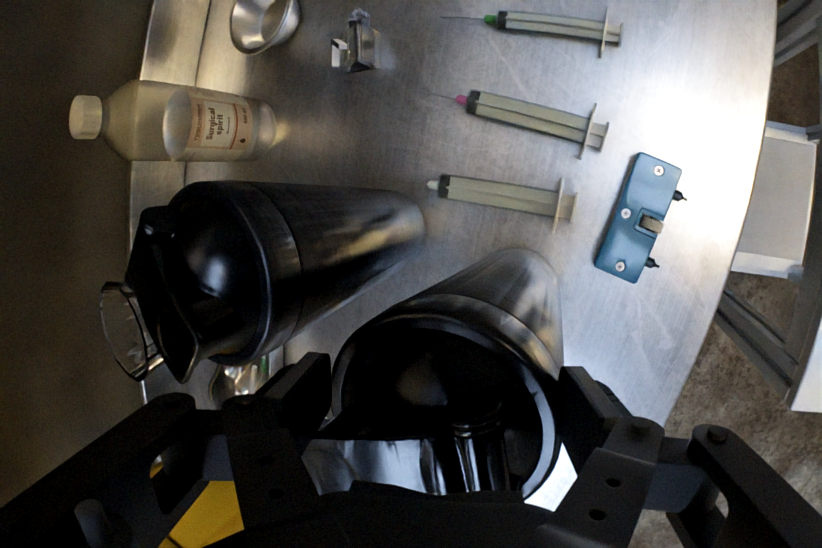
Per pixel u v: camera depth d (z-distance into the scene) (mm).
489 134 292
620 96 247
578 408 98
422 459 99
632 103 244
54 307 327
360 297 366
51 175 297
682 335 255
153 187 408
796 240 646
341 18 325
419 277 337
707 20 207
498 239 304
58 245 321
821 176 231
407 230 286
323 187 226
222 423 82
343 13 323
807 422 836
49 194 299
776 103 780
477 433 93
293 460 58
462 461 96
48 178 294
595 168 264
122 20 312
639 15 228
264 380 445
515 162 288
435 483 98
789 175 633
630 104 245
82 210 341
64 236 326
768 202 667
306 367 111
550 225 285
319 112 351
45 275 312
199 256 143
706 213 235
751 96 205
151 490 61
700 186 234
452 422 95
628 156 253
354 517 53
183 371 131
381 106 325
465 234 314
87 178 337
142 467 59
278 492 51
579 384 102
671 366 261
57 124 287
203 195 157
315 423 112
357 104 333
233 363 167
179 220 151
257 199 160
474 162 301
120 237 395
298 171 372
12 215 265
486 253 310
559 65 261
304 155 366
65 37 262
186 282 144
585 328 286
